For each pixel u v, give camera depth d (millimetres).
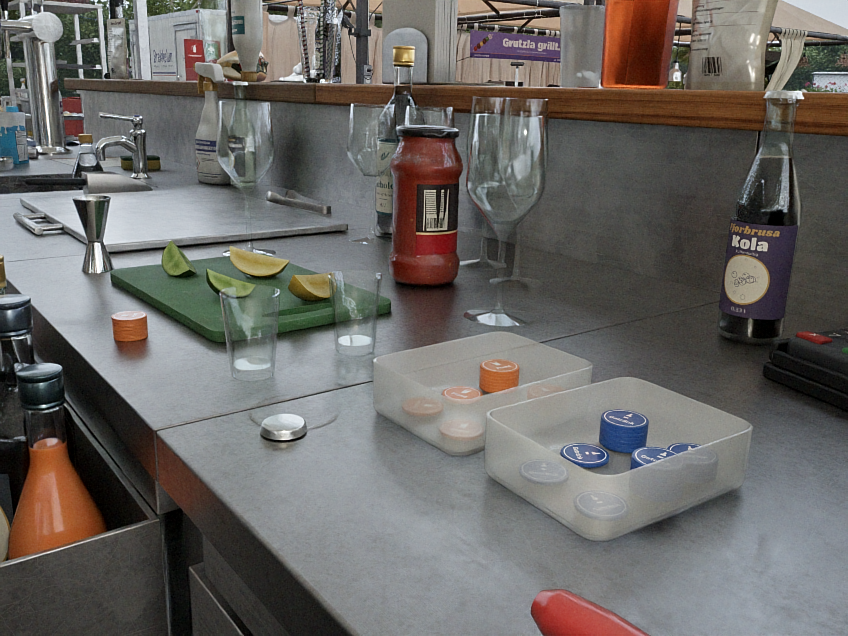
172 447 499
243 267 892
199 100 2105
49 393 559
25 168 2040
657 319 815
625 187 1021
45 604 547
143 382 604
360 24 7159
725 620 347
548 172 1126
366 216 1423
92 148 2709
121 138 1839
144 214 1296
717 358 697
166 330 733
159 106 2355
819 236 829
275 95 1643
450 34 1394
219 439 510
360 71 7160
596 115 976
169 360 654
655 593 365
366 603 352
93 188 1566
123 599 582
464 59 11726
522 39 12105
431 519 422
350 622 339
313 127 1642
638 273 1025
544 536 409
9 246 1082
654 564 387
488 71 11975
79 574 557
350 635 334
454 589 363
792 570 385
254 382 610
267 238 1191
